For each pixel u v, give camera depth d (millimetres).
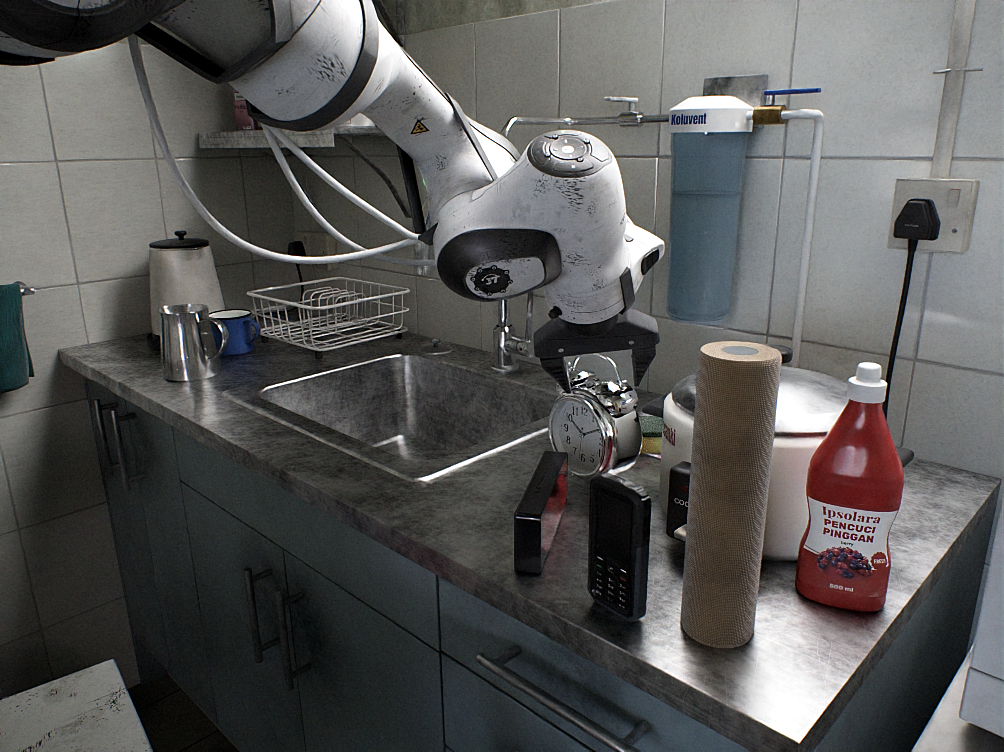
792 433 723
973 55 868
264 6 466
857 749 671
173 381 1381
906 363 993
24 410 1589
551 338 810
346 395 1457
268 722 1349
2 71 1445
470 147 707
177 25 472
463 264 655
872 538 662
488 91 1394
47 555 1679
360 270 1802
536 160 628
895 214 933
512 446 1067
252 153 1837
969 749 579
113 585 1801
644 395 1273
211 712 1560
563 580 739
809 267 1054
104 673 729
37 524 1652
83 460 1695
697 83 1109
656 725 685
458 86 1445
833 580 680
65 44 381
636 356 837
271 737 1356
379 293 1704
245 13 465
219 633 1422
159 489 1477
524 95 1338
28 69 1475
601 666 660
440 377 1488
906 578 735
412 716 988
